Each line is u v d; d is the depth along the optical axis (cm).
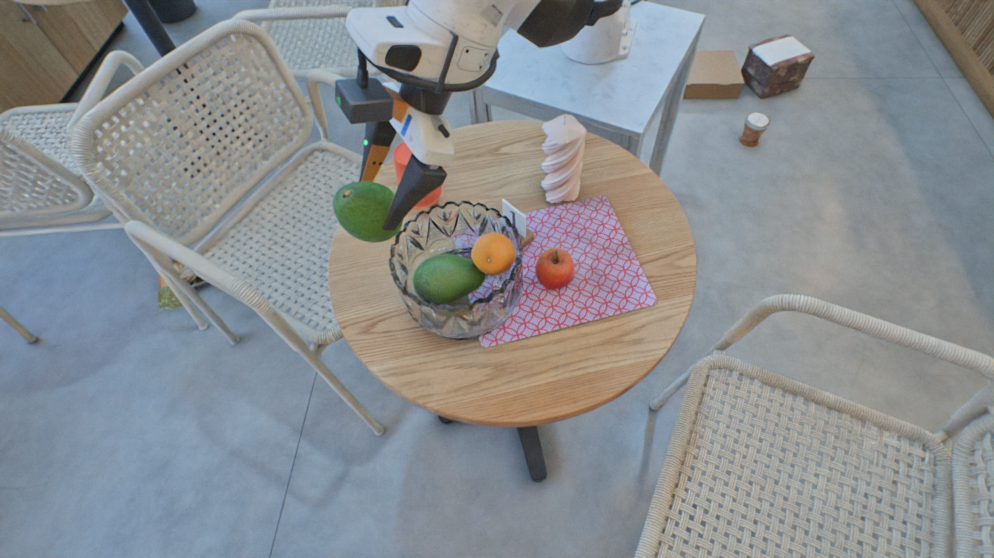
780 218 182.3
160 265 118.8
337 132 214.3
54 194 126.2
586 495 135.7
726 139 204.2
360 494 137.8
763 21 245.5
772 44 210.9
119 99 103.5
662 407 147.5
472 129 103.3
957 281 166.2
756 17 247.4
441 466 140.9
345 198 55.6
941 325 158.2
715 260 173.8
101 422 151.0
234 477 141.3
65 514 137.7
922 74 221.0
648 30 130.2
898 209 182.6
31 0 137.9
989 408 87.5
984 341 154.9
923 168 192.5
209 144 122.3
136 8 167.3
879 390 148.0
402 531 132.6
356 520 134.4
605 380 74.2
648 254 85.7
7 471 144.3
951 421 97.1
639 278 82.8
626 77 120.6
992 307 160.8
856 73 222.8
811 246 175.5
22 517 137.7
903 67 223.9
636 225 89.0
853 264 171.0
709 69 216.0
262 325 166.5
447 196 94.0
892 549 88.6
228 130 124.9
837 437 141.4
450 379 75.1
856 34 237.5
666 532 91.0
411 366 76.4
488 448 143.1
